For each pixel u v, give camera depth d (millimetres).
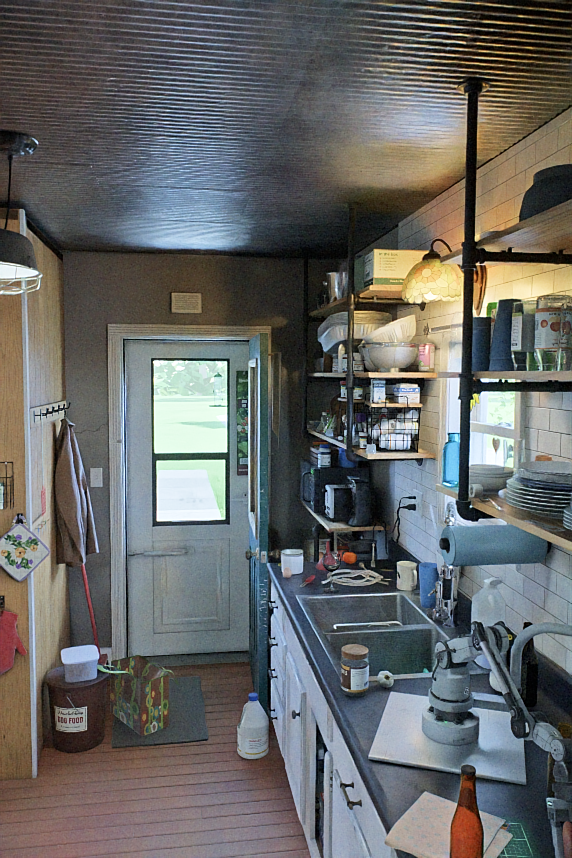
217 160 2394
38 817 2909
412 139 2172
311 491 3845
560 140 1959
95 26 1473
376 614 2948
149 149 2290
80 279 4183
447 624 2557
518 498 1630
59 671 3533
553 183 1541
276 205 3032
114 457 4272
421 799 1514
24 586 3115
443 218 2821
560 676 1935
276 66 1658
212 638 4591
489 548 1972
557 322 1497
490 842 1374
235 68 1673
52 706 3410
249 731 3338
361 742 1760
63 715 3378
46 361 3600
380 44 1559
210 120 2013
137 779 3185
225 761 3338
